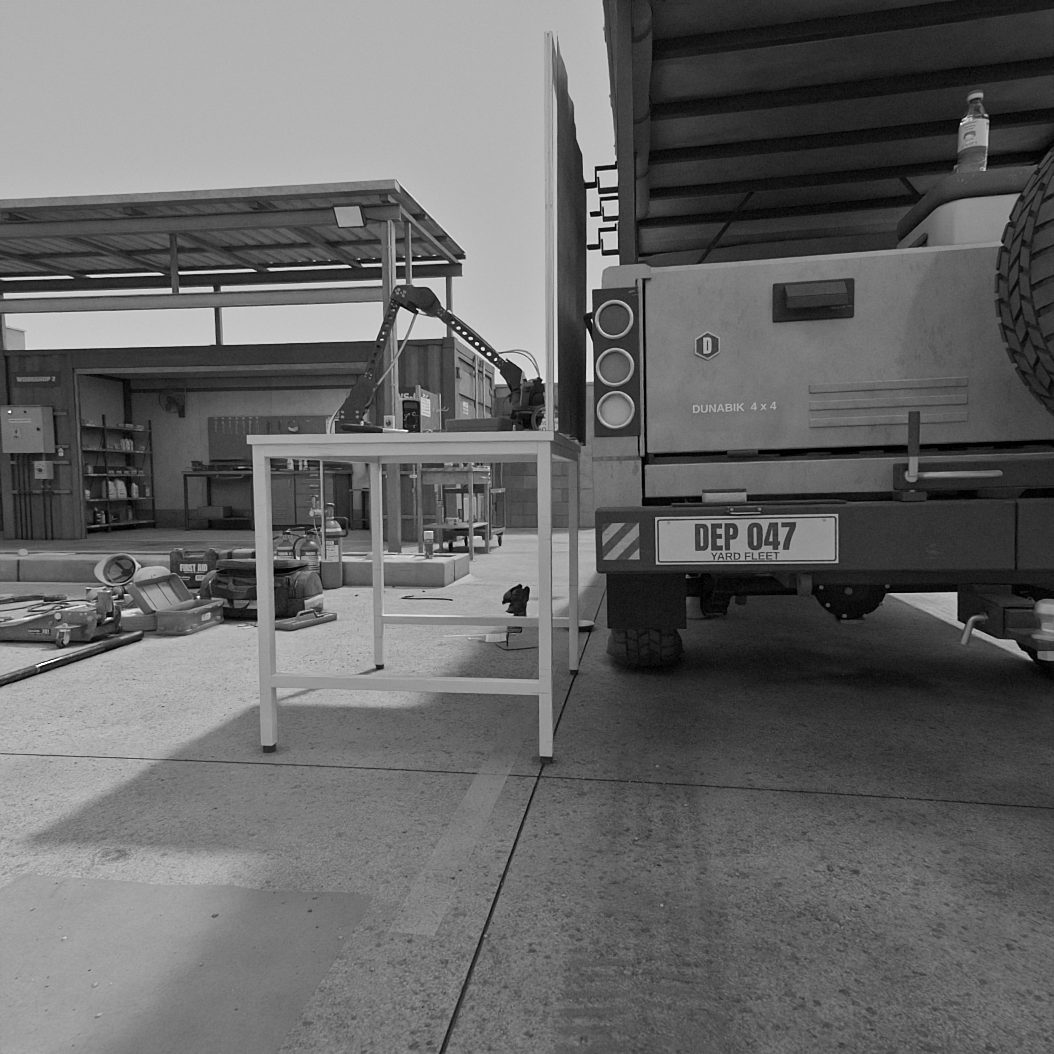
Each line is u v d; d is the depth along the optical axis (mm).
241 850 1565
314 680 2084
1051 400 1512
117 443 12062
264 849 1567
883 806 1753
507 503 11668
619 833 1619
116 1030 1070
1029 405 1723
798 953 1219
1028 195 1477
